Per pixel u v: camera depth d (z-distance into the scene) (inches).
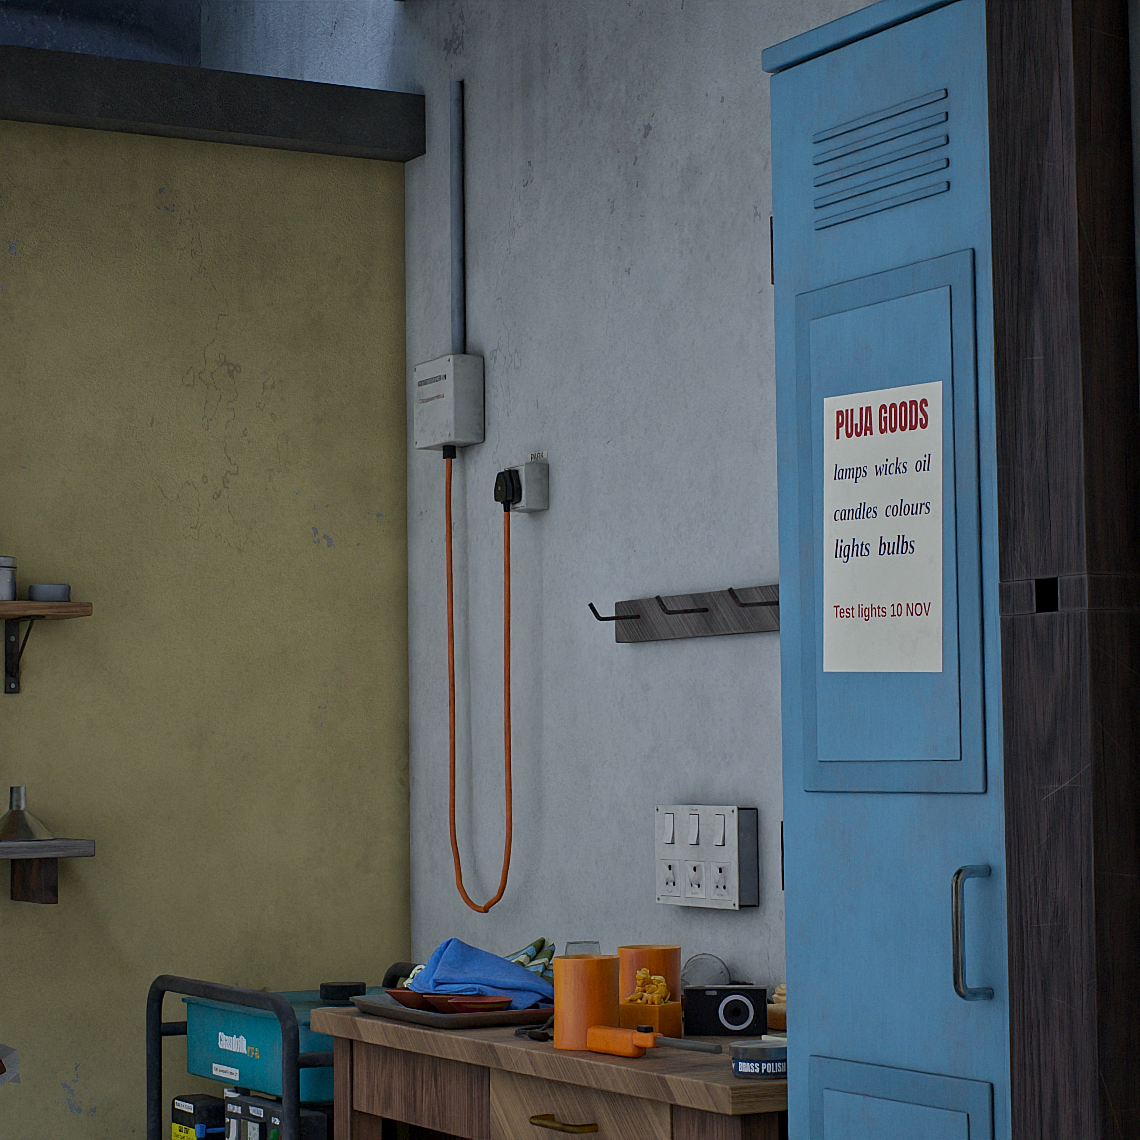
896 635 100.43
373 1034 136.66
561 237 161.92
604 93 157.87
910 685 99.63
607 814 155.56
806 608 105.78
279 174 176.23
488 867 168.06
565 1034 122.30
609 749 155.54
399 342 179.77
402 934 176.97
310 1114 147.70
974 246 97.42
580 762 158.41
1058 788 68.74
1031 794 69.67
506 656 161.88
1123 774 68.14
